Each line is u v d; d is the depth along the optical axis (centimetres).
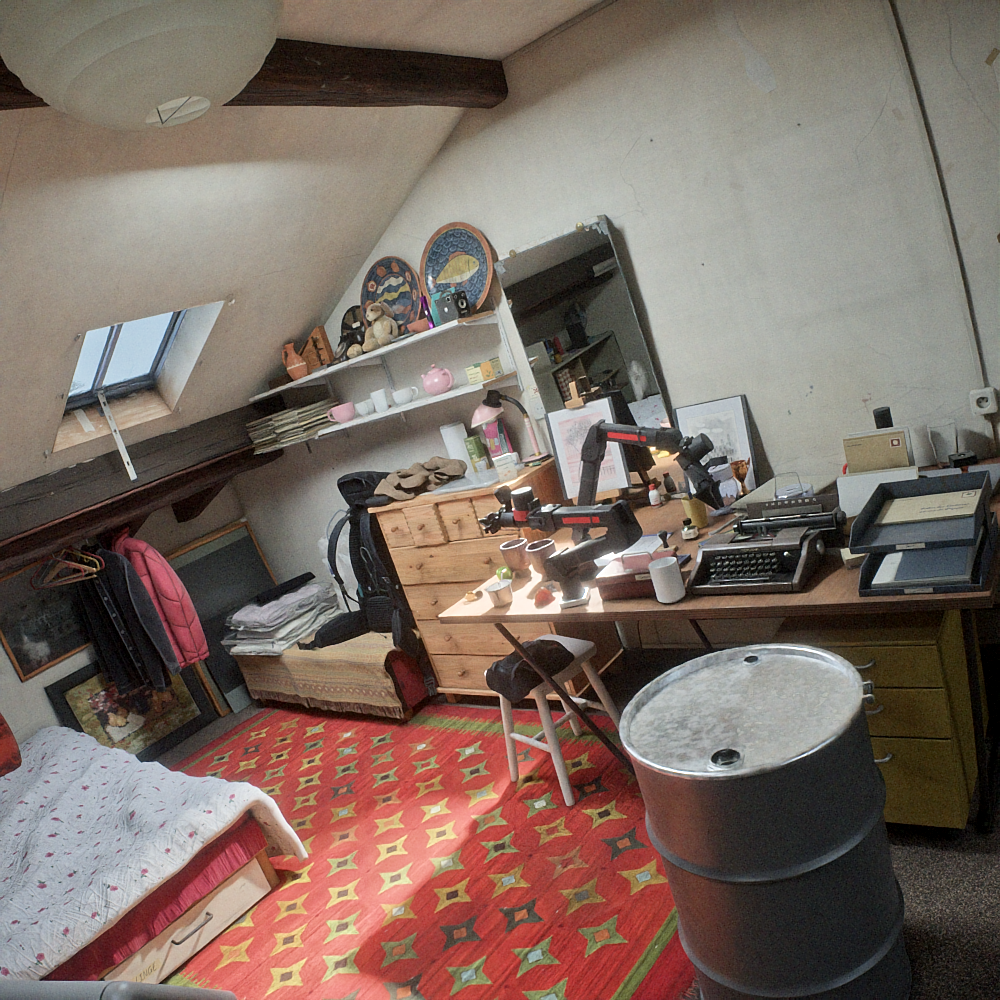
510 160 290.8
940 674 168.3
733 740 139.9
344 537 400.9
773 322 254.8
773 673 157.6
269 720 416.6
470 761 308.2
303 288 337.4
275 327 352.2
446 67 253.5
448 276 323.8
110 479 348.3
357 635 383.6
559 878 224.3
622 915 201.4
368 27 213.5
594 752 285.3
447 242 320.4
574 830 244.3
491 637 332.1
